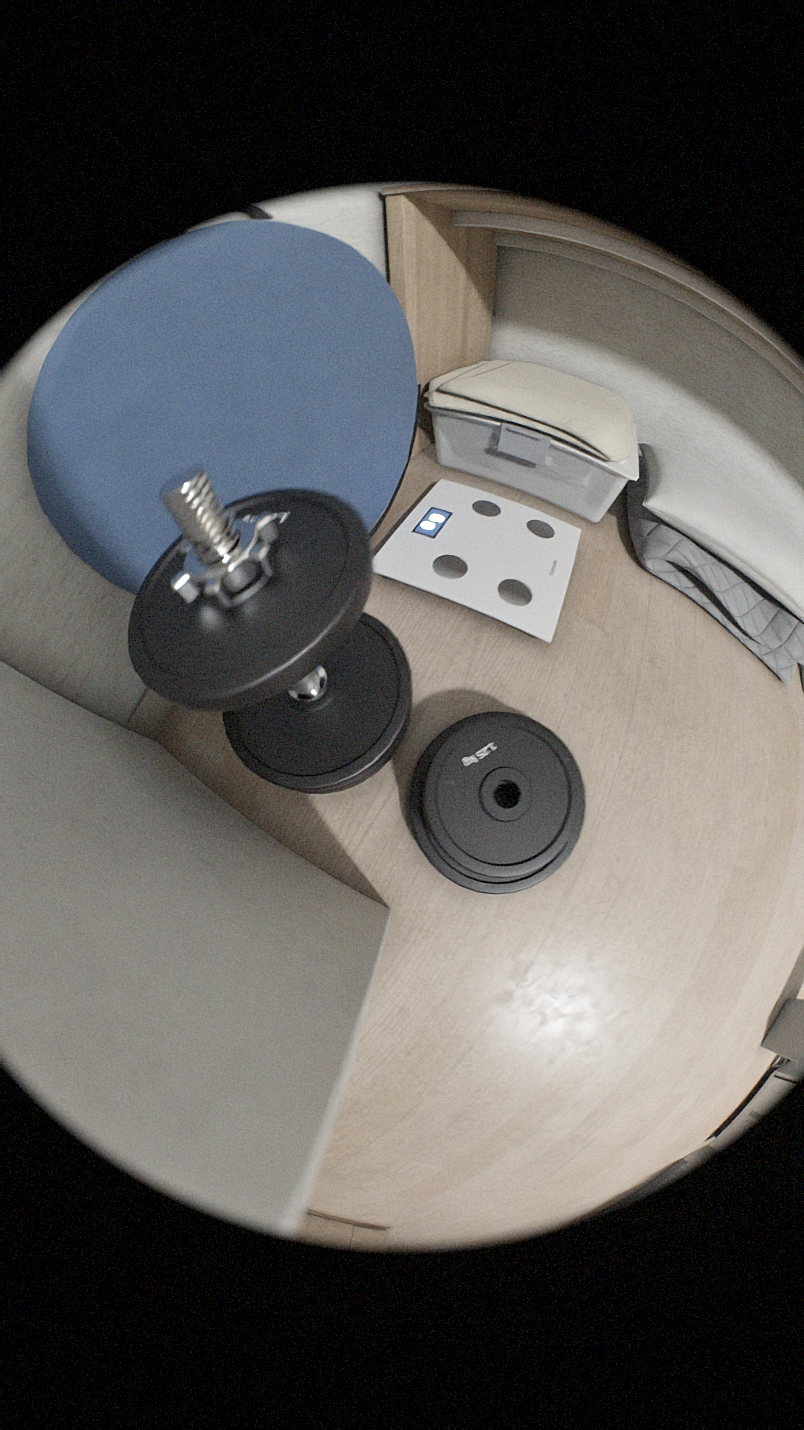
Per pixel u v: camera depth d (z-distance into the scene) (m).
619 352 0.339
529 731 0.332
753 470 0.357
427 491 0.547
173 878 0.138
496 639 0.436
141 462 0.156
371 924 0.254
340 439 0.330
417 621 0.447
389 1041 0.274
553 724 0.397
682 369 0.264
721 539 0.350
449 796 0.315
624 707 0.402
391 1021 0.285
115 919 0.077
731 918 0.285
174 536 0.224
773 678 0.416
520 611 0.422
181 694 0.139
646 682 0.414
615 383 0.440
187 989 0.072
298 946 0.154
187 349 0.108
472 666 0.424
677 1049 0.210
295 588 0.159
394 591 0.465
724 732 0.385
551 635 0.410
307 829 0.363
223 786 0.380
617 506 0.553
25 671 0.174
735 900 0.294
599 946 0.304
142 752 0.300
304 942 0.163
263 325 0.138
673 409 0.398
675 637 0.440
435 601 0.458
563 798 0.310
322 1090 0.056
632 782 0.369
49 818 0.087
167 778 0.289
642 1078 0.200
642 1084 0.193
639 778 0.370
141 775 0.239
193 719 0.409
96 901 0.076
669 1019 0.242
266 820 0.367
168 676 0.142
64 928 0.050
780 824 0.321
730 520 0.324
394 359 0.297
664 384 0.347
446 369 0.457
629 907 0.317
